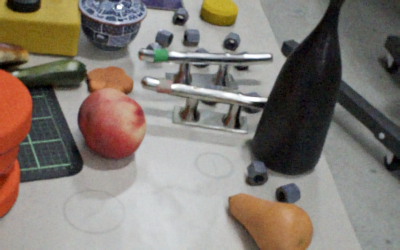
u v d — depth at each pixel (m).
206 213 0.864
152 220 0.838
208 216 0.861
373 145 2.637
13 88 0.790
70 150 0.907
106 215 0.830
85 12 1.066
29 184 0.847
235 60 1.079
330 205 0.920
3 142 0.733
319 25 0.859
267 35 1.266
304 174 0.962
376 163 2.548
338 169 2.477
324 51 0.859
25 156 0.882
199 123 1.005
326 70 0.866
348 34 3.347
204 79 1.101
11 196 0.794
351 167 2.501
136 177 0.894
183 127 0.997
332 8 0.841
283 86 0.894
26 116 0.759
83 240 0.791
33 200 0.827
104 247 0.789
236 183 0.921
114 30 1.070
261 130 0.943
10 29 1.039
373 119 2.519
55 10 1.065
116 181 0.881
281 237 0.781
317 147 0.932
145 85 0.976
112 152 0.879
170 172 0.914
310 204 0.914
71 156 0.898
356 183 2.432
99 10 1.066
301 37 3.229
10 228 0.784
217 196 0.893
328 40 0.856
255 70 1.159
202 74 1.112
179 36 1.203
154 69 1.105
